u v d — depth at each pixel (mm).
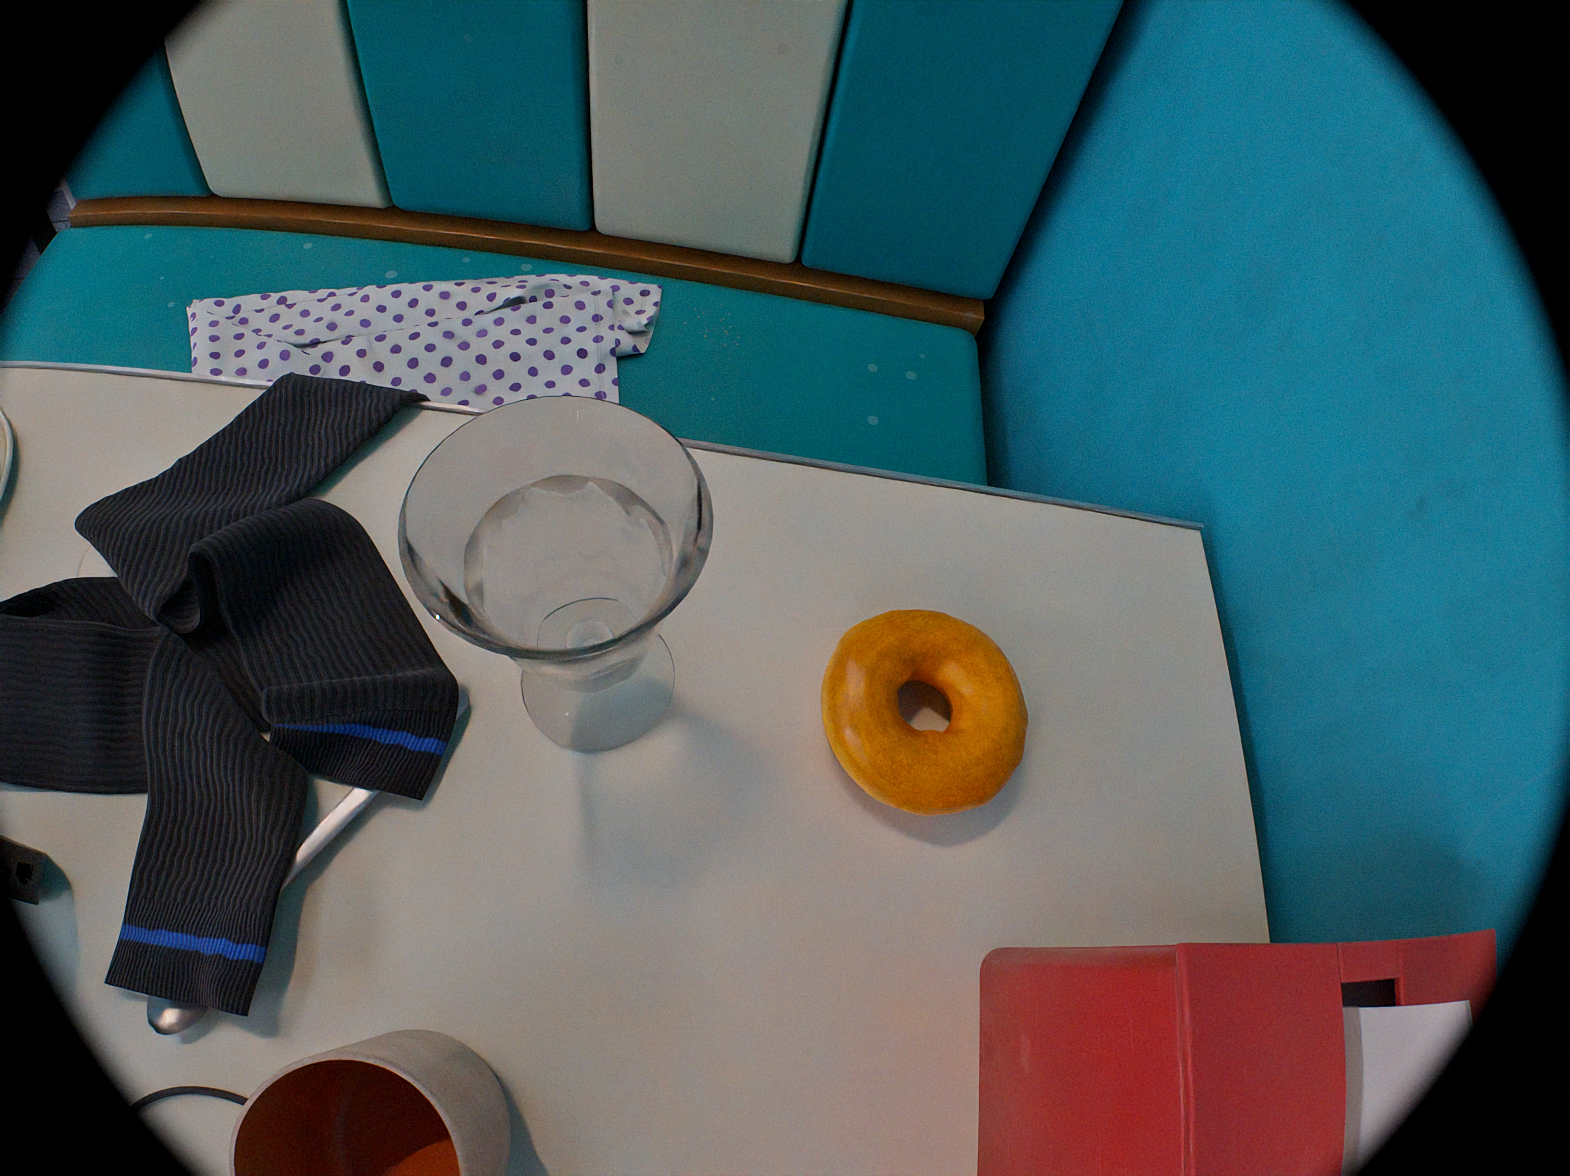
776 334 824
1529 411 240
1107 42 663
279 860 279
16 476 349
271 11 603
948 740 326
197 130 710
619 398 751
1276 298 410
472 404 720
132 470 362
